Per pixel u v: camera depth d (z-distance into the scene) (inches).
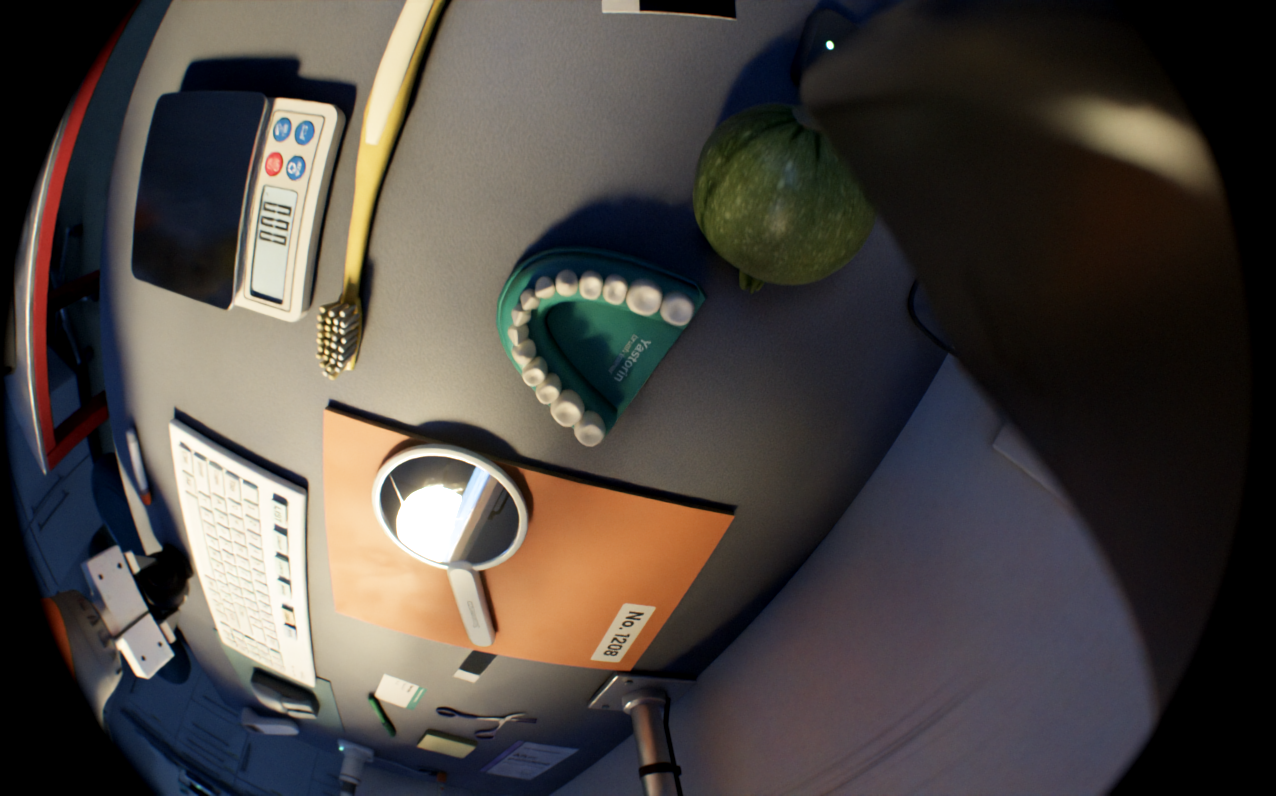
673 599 13.84
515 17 6.73
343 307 8.19
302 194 7.04
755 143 5.86
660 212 8.93
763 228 6.32
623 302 8.59
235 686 15.82
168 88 4.96
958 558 9.01
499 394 10.18
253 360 8.79
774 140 5.73
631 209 8.83
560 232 8.84
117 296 6.86
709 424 11.31
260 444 9.76
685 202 8.90
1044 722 4.43
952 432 10.65
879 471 12.90
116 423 8.37
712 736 14.33
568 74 7.45
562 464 11.23
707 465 11.86
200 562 10.79
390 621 12.94
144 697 30.51
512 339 8.06
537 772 21.40
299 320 8.65
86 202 20.37
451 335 9.43
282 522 10.21
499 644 13.95
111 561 6.85
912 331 10.99
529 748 19.20
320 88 6.55
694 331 10.17
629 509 11.86
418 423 10.21
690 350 10.36
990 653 6.86
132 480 9.37
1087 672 4.13
